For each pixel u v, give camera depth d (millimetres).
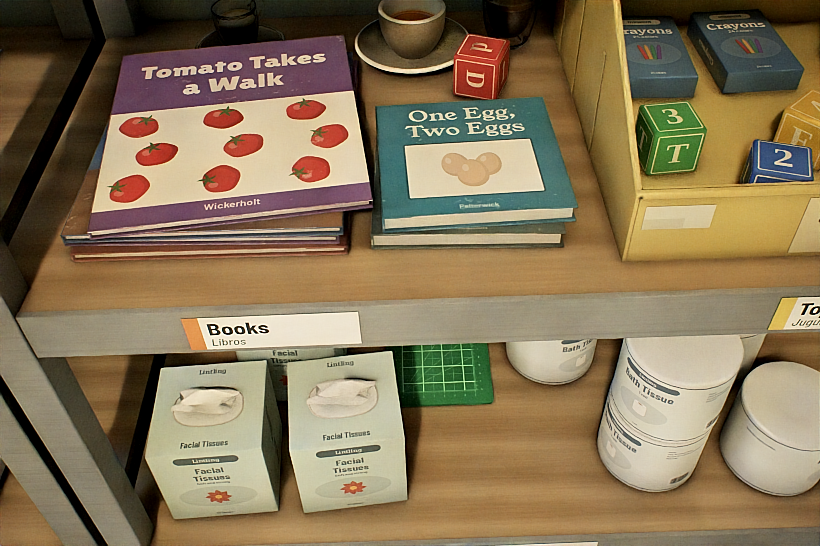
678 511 874
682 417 785
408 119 696
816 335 1042
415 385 998
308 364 869
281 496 899
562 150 712
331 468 824
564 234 635
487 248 626
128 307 591
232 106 710
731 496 885
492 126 686
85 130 752
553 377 984
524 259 616
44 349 610
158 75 749
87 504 773
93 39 875
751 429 847
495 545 858
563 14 792
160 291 602
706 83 774
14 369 624
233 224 613
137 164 654
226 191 627
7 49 861
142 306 592
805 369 881
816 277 595
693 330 611
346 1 914
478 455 930
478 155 658
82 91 799
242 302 592
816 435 822
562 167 644
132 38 871
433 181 635
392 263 617
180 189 630
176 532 872
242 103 713
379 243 627
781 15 848
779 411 847
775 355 1021
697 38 808
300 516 881
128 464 940
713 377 754
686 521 866
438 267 613
